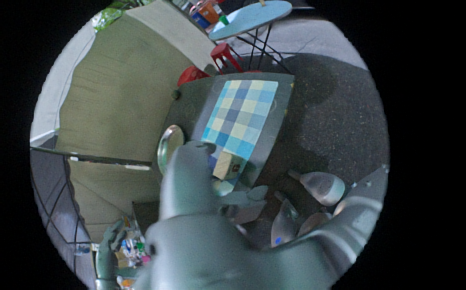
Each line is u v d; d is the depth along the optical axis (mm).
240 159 266
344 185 112
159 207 1448
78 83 321
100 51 317
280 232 238
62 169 702
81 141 560
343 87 316
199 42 948
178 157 77
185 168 68
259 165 253
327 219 103
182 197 53
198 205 51
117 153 948
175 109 614
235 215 74
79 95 387
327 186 155
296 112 701
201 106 440
